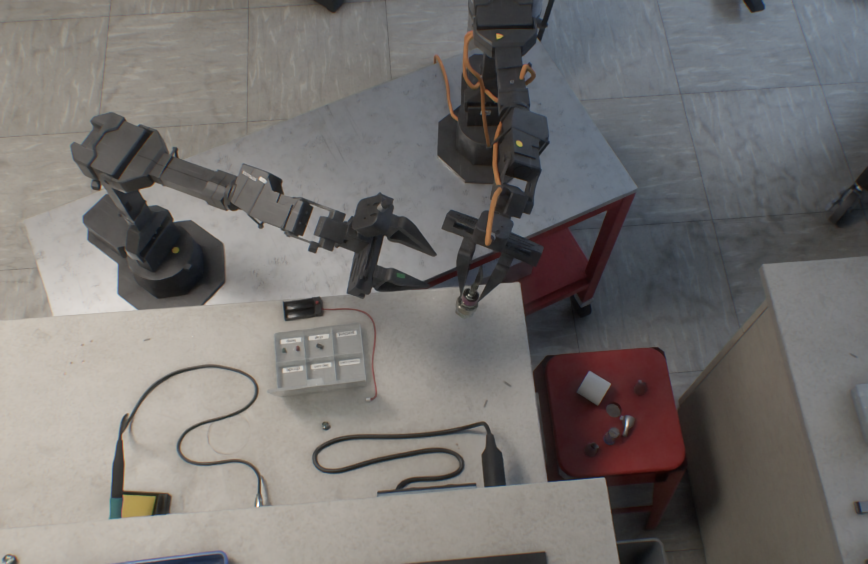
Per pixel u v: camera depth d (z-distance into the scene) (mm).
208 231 1684
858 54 2695
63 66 2644
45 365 1447
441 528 928
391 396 1430
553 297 2100
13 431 1398
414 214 1705
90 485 1362
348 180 1738
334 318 1489
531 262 1220
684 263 2374
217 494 1358
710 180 2490
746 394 1707
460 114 1709
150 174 1214
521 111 1233
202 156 1759
